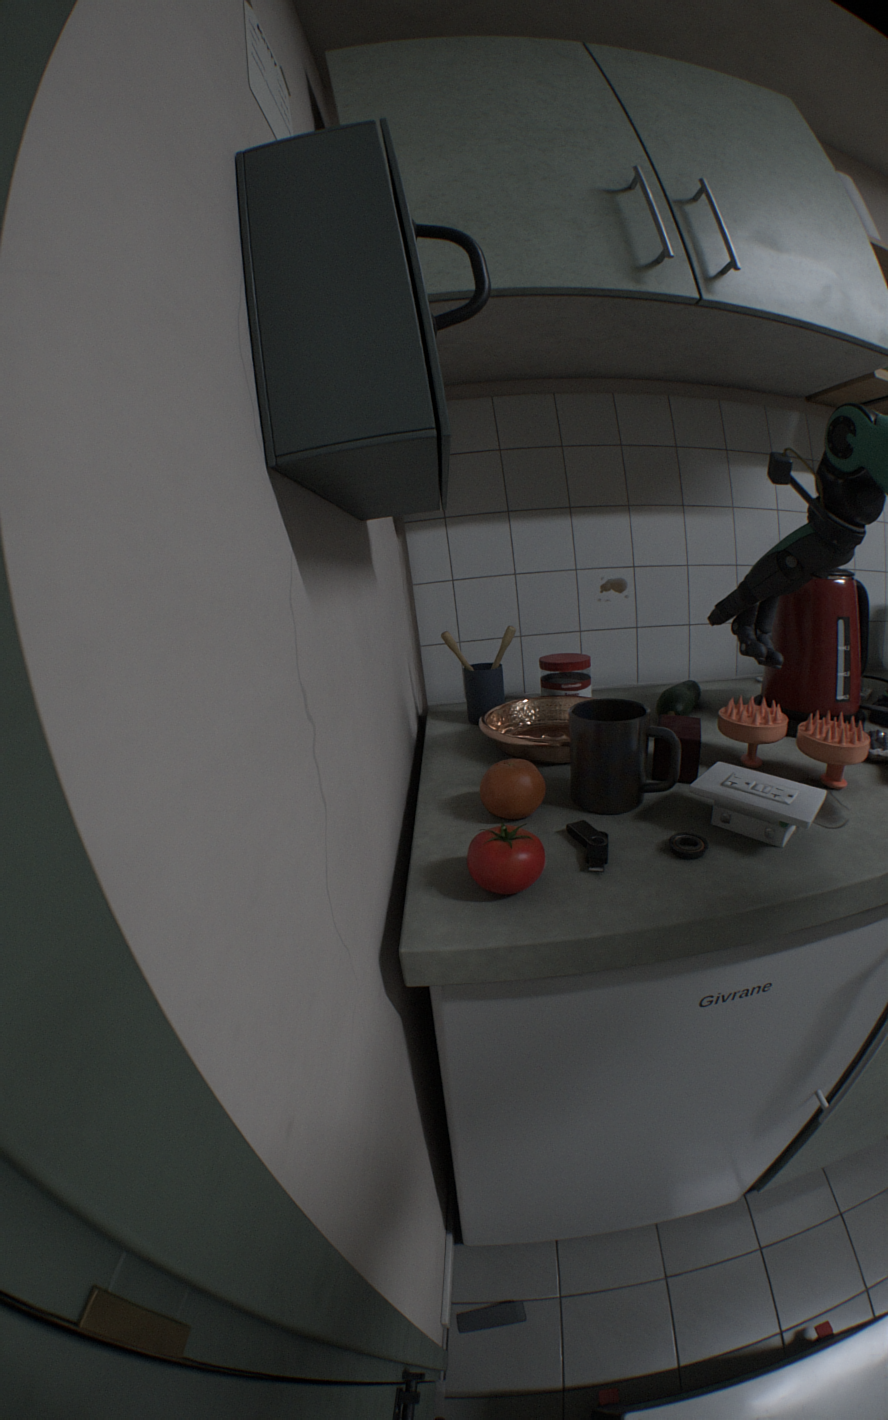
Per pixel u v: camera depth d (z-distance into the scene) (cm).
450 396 70.8
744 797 34.9
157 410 10.7
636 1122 41.5
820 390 52.7
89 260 6.6
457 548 79.1
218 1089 10.8
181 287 10.9
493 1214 53.5
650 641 80.4
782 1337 23.8
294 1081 15.8
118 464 9.3
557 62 20.7
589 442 70.0
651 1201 51.3
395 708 56.0
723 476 68.2
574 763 45.1
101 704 8.9
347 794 29.4
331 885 24.0
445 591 81.9
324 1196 16.0
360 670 37.1
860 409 23.0
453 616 83.2
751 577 41.9
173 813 11.3
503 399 69.2
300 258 15.3
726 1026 35.2
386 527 65.5
